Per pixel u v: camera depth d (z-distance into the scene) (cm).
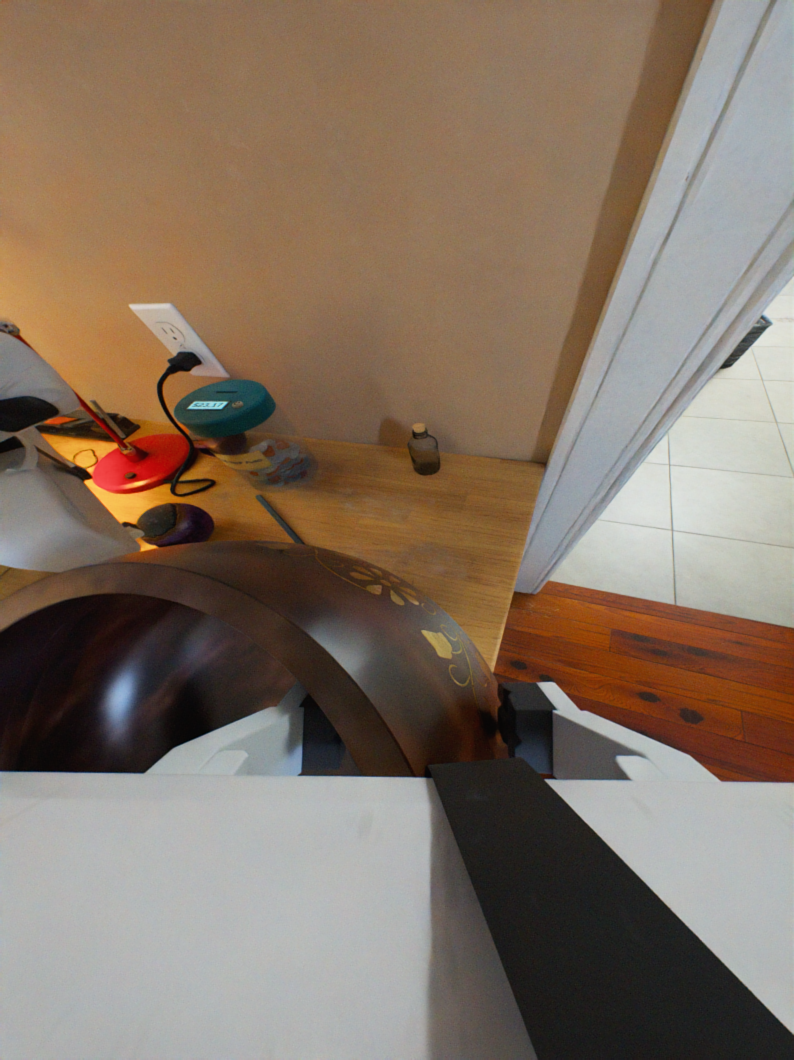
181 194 28.5
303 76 20.7
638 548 115.3
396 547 42.1
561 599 107.3
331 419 52.3
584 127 19.7
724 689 87.6
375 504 46.9
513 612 106.4
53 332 50.4
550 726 7.6
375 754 6.7
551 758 7.6
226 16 19.3
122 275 37.7
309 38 19.3
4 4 21.1
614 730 6.8
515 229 24.8
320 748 7.6
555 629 101.8
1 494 19.9
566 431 39.5
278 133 23.4
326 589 9.2
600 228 23.6
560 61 17.8
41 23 21.5
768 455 134.1
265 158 24.8
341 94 20.9
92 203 31.2
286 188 26.2
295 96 21.5
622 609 103.4
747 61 15.7
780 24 14.6
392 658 8.0
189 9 19.4
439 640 9.8
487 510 44.1
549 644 99.3
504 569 38.5
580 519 58.3
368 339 37.0
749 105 16.7
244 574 8.9
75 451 63.9
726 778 77.1
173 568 8.9
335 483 50.5
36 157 28.8
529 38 17.5
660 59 17.0
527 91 19.0
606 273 25.9
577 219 23.4
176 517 40.6
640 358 29.8
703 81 16.3
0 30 22.3
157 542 40.5
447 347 35.4
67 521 20.2
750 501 121.9
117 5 20.0
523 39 17.5
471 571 38.8
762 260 22.1
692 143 18.1
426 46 18.5
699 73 16.1
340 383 44.5
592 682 92.0
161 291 38.3
